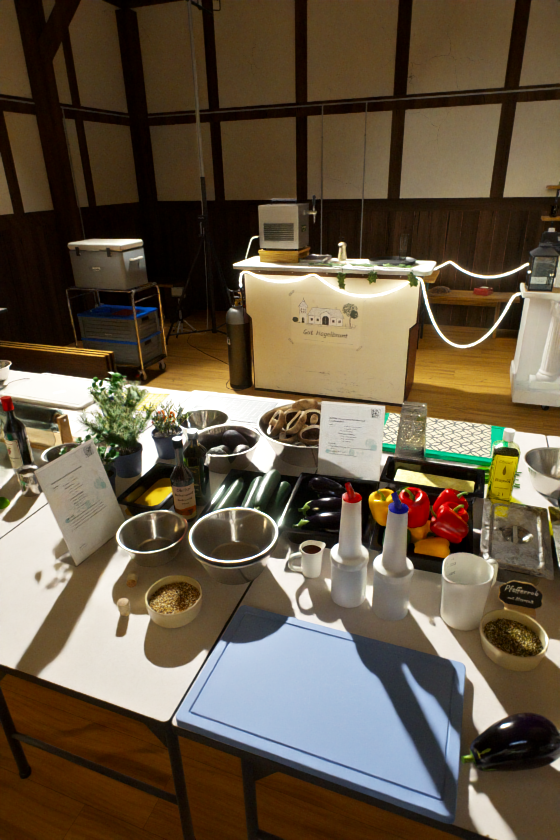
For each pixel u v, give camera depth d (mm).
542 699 1077
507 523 1508
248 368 4666
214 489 1831
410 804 888
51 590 1399
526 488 1788
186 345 5975
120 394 2149
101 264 4551
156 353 5085
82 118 5879
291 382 4519
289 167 6353
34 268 5518
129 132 6661
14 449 1889
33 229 5443
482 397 4402
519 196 5662
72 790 1648
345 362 4274
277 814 1572
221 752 1745
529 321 3980
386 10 5405
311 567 1395
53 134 5303
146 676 1151
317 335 4262
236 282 7199
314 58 5800
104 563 1493
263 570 1450
